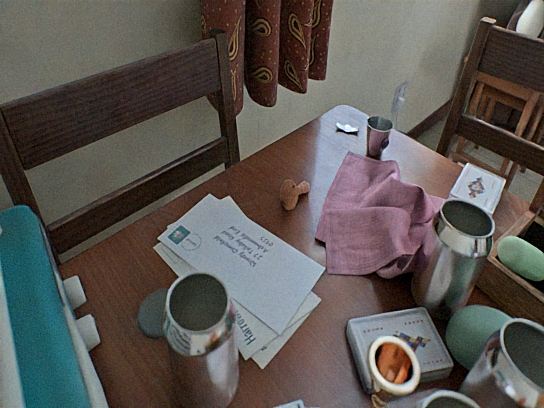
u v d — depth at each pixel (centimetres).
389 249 46.7
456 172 65.4
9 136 48.9
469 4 204.4
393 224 48.4
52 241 57.4
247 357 40.2
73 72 73.8
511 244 44.0
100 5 72.4
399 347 30.9
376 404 32.4
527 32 170.8
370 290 47.1
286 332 42.5
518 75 75.6
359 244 50.7
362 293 46.8
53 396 22.7
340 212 53.3
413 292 45.3
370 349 30.5
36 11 65.4
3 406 19.3
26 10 64.3
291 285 46.9
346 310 44.9
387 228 48.8
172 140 97.8
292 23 87.1
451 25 198.1
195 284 34.9
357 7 132.1
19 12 63.7
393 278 48.5
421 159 67.9
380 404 32.0
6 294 27.7
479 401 30.9
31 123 50.3
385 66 164.0
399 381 31.3
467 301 46.3
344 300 46.0
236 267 48.6
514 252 43.5
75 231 59.2
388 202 52.3
